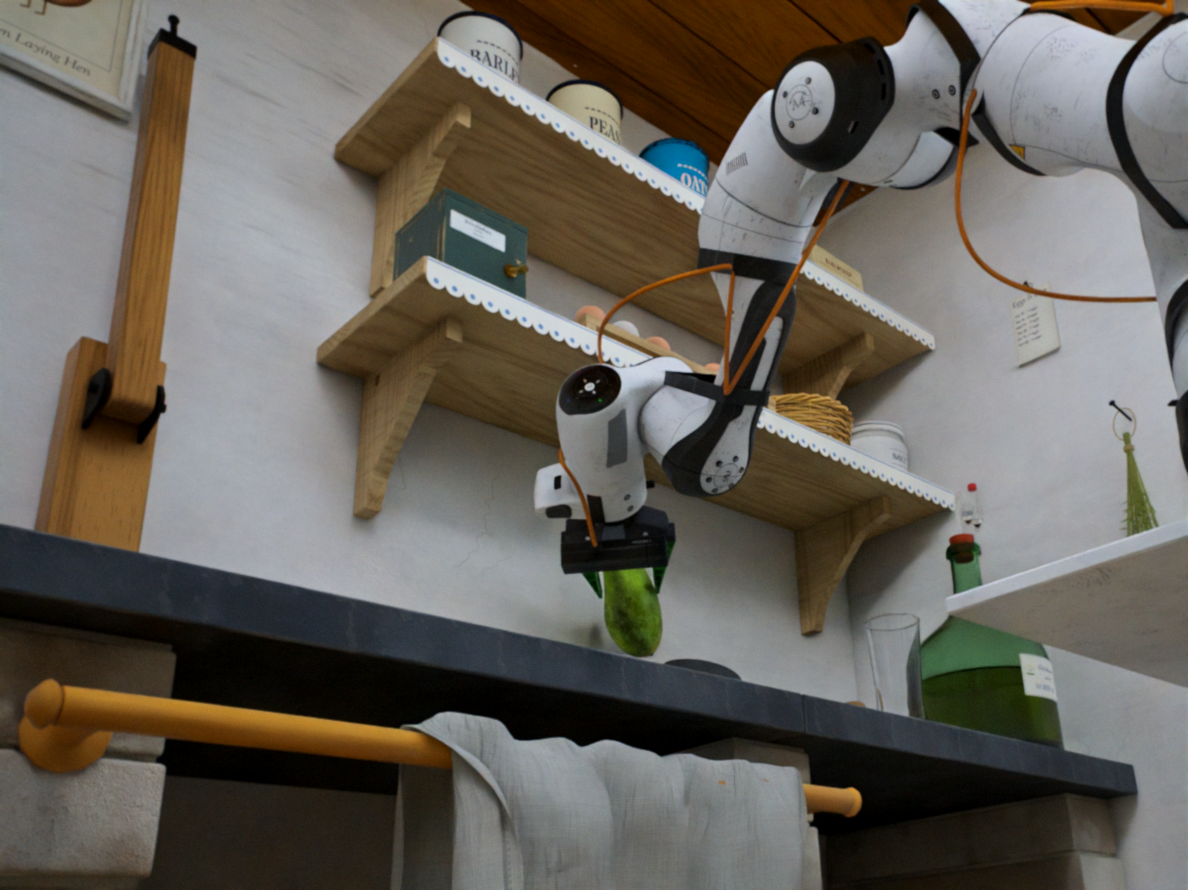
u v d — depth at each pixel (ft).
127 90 4.212
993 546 5.901
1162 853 4.933
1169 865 4.902
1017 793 4.865
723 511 5.972
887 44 6.059
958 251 6.540
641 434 4.223
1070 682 5.421
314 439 4.398
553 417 4.981
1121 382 5.600
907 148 3.458
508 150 4.851
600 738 3.496
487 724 2.622
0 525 2.147
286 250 4.563
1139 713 5.146
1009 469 5.942
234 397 4.217
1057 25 3.036
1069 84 2.918
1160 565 2.254
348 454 4.484
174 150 4.059
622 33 5.900
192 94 4.472
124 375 3.625
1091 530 5.526
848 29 5.953
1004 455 5.985
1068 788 4.810
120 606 2.251
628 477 4.277
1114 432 5.463
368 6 5.263
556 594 5.011
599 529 4.572
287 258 4.555
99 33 4.237
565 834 2.586
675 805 2.882
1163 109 2.572
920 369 6.537
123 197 4.147
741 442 4.069
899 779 4.415
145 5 4.373
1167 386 5.423
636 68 6.119
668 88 6.261
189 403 4.087
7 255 3.803
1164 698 5.080
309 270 4.611
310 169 4.758
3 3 4.018
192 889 3.620
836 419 5.657
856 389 6.862
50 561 2.187
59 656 2.280
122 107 4.173
